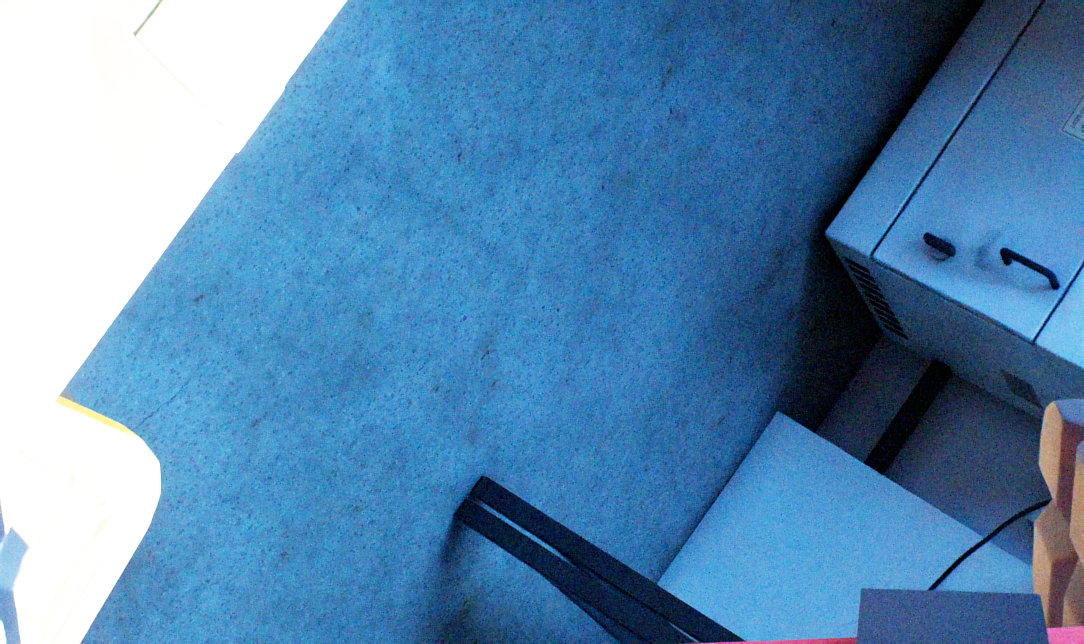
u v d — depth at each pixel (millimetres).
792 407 3029
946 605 108
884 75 2826
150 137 636
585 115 2388
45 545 1065
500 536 2496
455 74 2198
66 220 626
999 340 2753
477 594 2644
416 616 2567
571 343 2559
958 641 102
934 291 2756
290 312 2170
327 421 2288
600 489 2747
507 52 2243
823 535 2927
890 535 2906
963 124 2829
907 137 2851
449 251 2316
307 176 2103
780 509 2953
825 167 2814
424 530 2503
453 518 2536
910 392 3080
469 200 2303
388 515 2439
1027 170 2768
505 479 2580
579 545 2455
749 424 2959
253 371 2167
